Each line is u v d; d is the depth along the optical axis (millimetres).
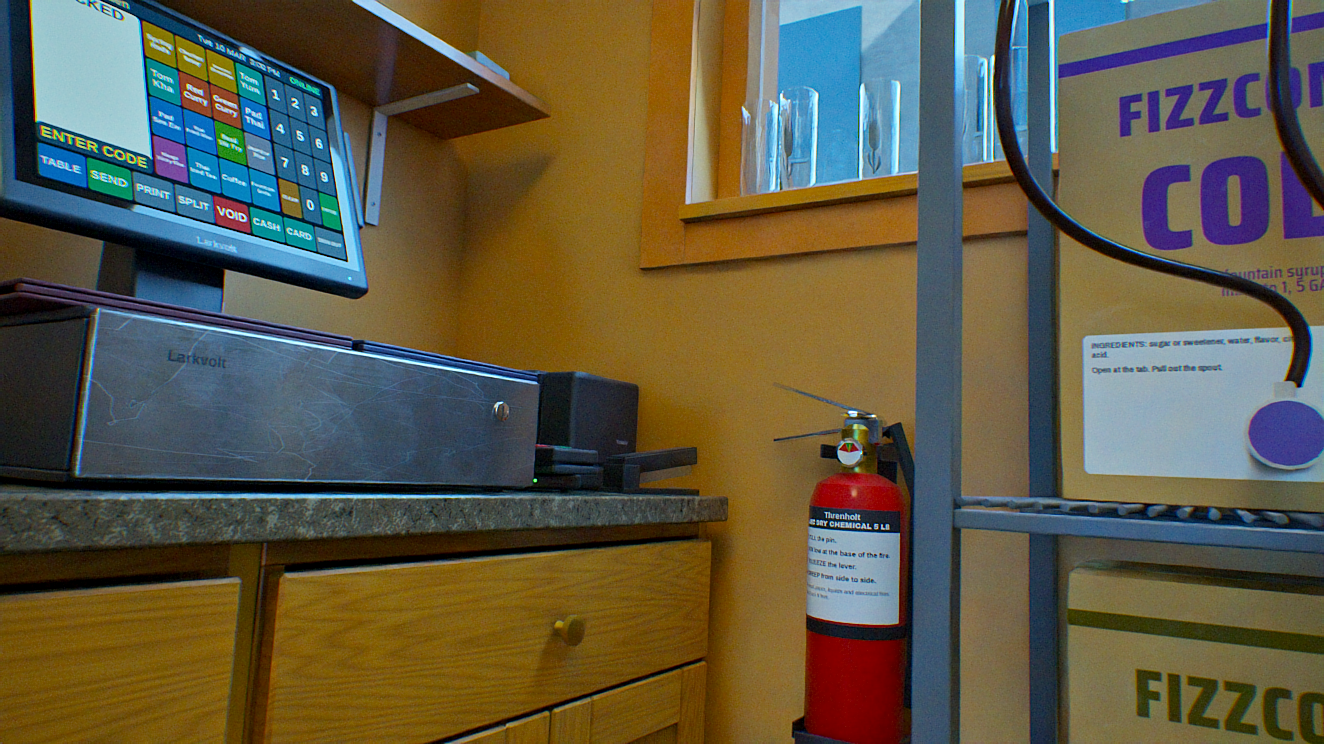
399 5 1395
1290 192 629
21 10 745
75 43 776
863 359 1101
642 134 1329
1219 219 651
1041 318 956
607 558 915
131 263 814
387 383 699
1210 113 663
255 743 587
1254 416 570
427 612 703
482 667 754
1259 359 627
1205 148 662
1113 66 706
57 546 470
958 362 584
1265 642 604
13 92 712
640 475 1053
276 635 592
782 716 1098
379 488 794
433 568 710
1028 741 949
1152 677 635
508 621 784
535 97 1318
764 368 1172
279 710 590
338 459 657
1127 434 667
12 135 699
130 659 509
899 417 1068
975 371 1027
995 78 529
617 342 1305
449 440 754
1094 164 704
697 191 1283
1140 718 635
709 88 1322
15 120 705
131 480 542
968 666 990
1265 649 603
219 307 879
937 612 557
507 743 780
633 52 1359
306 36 1126
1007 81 527
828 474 1106
